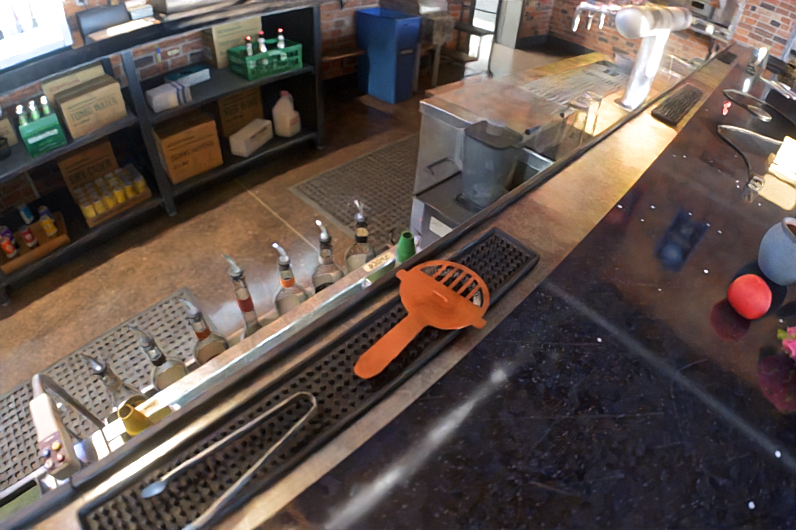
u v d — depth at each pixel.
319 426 0.364
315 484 0.323
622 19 0.986
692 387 0.388
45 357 1.532
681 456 0.332
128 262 1.977
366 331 0.443
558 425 0.364
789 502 0.283
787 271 0.479
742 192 0.710
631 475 0.324
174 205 2.223
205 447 0.345
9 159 1.550
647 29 0.979
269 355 0.414
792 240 0.466
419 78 3.891
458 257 0.536
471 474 0.333
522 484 0.325
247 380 0.402
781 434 0.337
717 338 0.437
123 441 0.619
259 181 2.507
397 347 0.416
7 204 2.056
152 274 1.925
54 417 0.539
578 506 0.307
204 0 1.806
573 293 0.487
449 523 0.302
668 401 0.377
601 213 0.634
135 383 1.497
